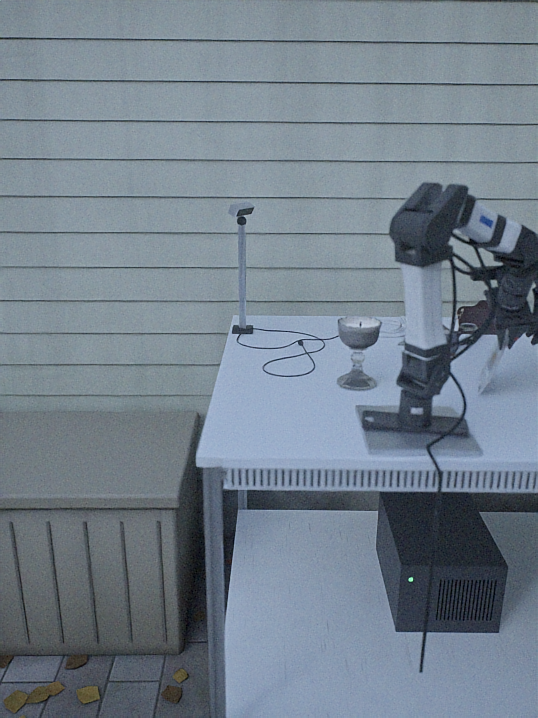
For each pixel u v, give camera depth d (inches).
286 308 86.39
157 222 82.32
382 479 44.05
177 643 74.58
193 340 87.59
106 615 73.13
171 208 81.89
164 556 70.74
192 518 85.57
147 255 83.66
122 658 74.64
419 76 77.32
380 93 77.99
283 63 76.66
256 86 77.52
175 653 75.03
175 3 74.50
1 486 69.03
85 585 71.77
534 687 59.93
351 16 75.21
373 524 85.26
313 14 75.08
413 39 75.99
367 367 62.89
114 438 80.33
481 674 61.35
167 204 81.75
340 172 80.85
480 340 71.75
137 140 79.15
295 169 80.65
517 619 68.46
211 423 50.17
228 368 62.31
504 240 46.75
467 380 59.66
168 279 84.80
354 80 77.31
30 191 80.77
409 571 64.10
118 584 71.81
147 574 71.45
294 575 75.12
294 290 85.50
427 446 44.33
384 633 66.37
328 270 84.87
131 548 70.33
